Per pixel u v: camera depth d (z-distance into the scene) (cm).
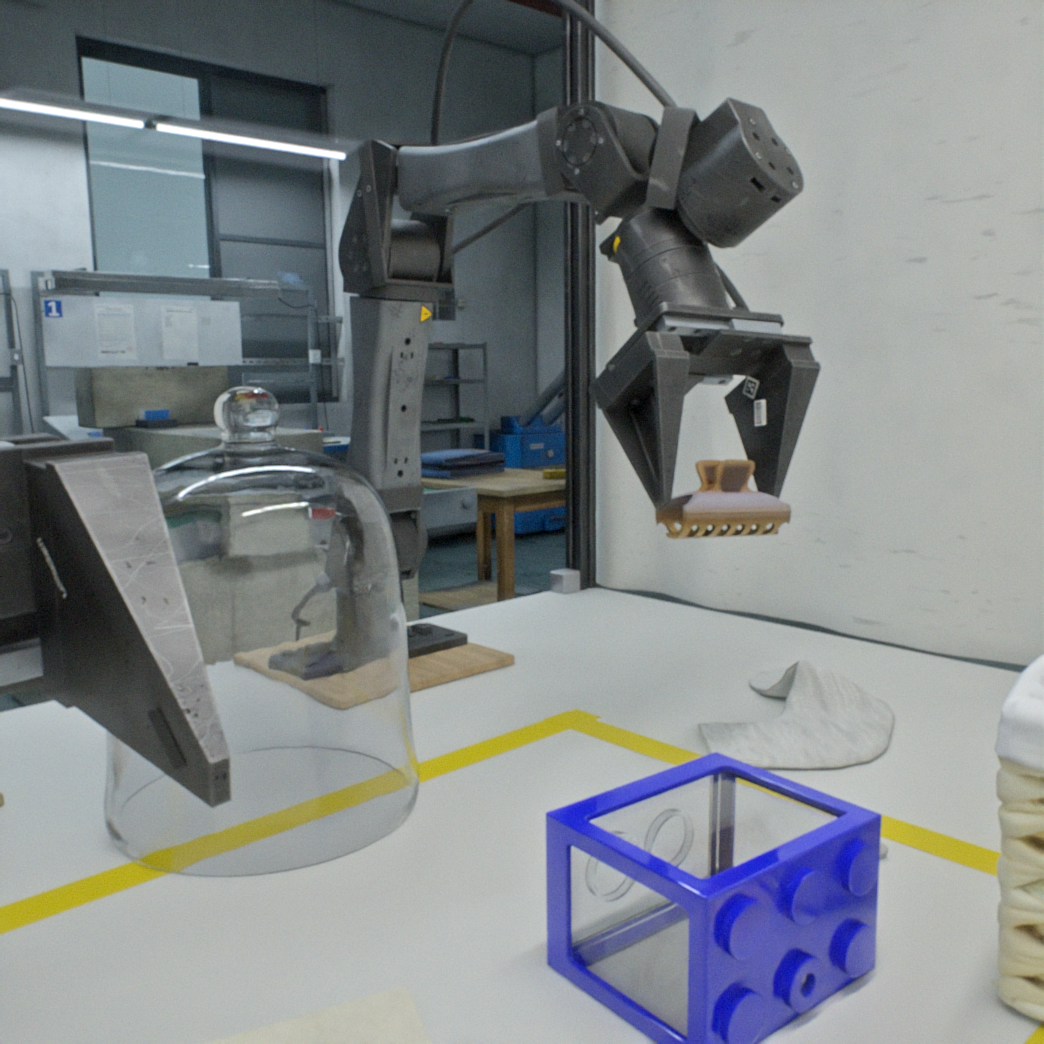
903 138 97.8
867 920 47.0
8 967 49.1
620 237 68.9
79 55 544.1
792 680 85.0
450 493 365.8
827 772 71.3
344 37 636.3
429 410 712.9
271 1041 42.7
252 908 54.2
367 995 46.5
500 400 757.8
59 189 530.5
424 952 49.9
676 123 64.1
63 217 533.3
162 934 51.8
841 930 45.7
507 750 76.2
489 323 742.6
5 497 26.4
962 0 92.0
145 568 24.5
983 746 75.7
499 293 746.2
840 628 108.9
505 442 715.1
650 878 42.0
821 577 110.8
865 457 104.3
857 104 101.0
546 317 766.0
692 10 114.6
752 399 68.3
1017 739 41.8
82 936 51.7
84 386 343.8
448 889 55.9
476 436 737.4
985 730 79.0
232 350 600.9
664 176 65.1
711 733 77.2
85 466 25.6
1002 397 94.0
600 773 71.7
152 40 555.4
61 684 27.1
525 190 74.5
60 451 27.1
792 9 105.2
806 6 104.2
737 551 117.8
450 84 696.2
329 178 650.8
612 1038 43.3
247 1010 45.5
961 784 69.0
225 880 57.3
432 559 647.0
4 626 28.4
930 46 94.7
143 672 23.5
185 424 363.0
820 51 103.8
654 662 98.5
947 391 96.9
